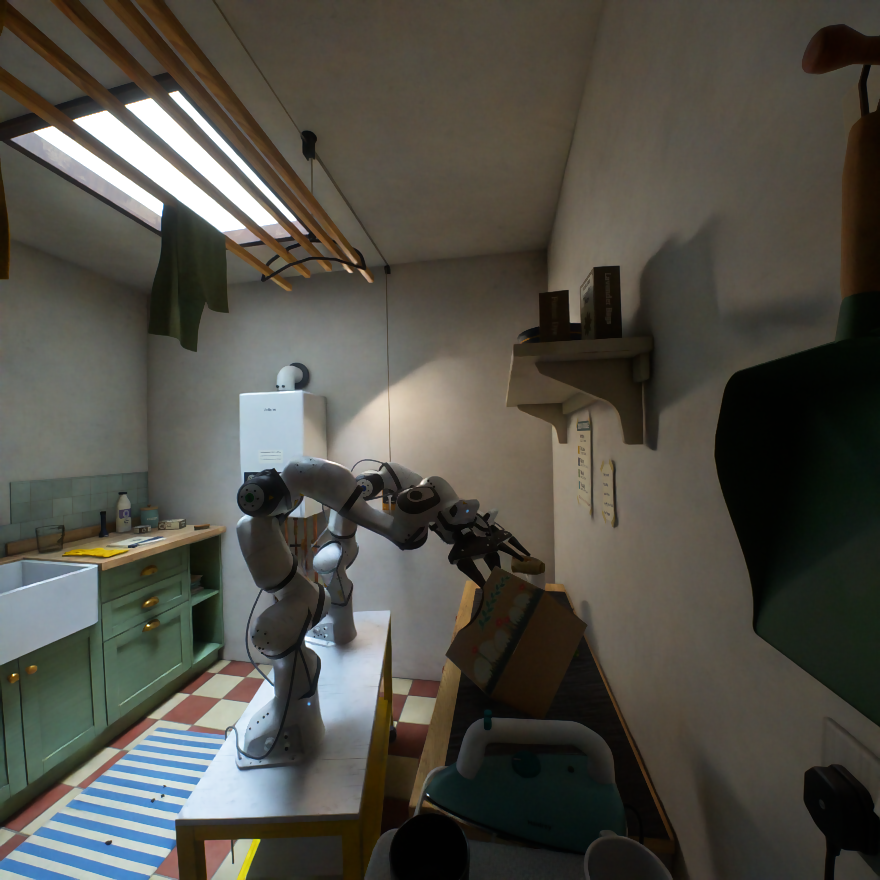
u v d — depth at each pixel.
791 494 0.291
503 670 0.607
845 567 0.234
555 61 1.022
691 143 0.519
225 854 1.214
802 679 0.342
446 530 0.919
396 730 1.734
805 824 0.331
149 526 2.245
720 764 0.475
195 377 2.466
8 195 1.471
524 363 0.774
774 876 0.367
